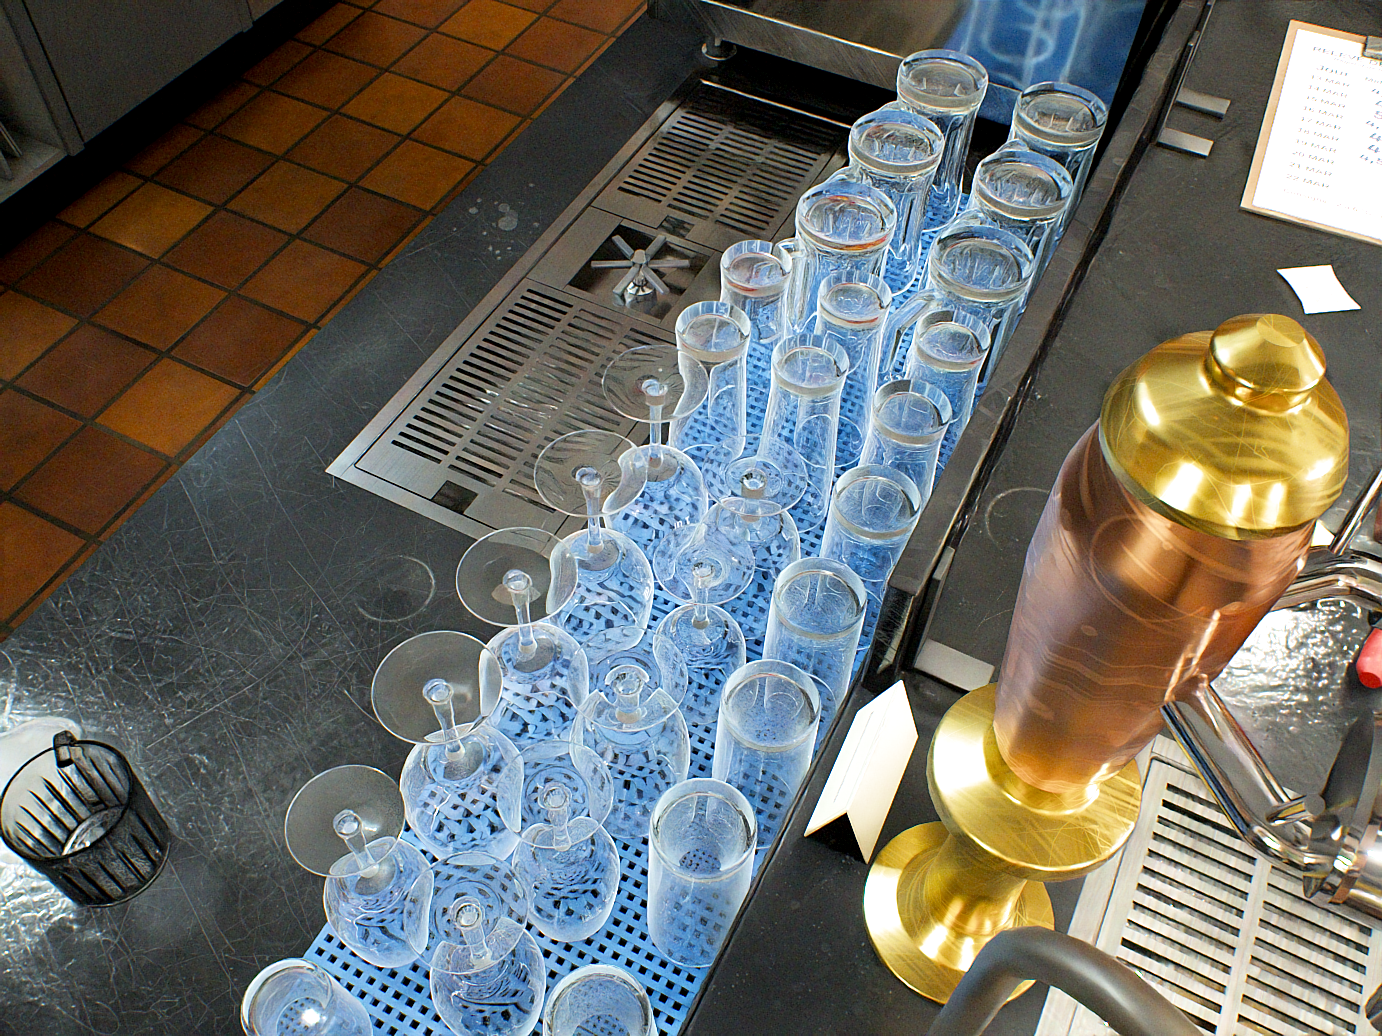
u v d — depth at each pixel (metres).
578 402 1.082
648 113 1.351
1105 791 0.497
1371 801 0.303
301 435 1.051
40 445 2.243
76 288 2.500
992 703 0.523
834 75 1.404
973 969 0.345
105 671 0.905
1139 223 1.000
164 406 2.308
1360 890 0.353
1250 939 0.640
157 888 0.806
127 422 2.281
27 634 0.923
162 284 2.513
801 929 0.638
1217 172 1.044
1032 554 0.408
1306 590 0.421
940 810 0.507
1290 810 0.345
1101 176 0.857
